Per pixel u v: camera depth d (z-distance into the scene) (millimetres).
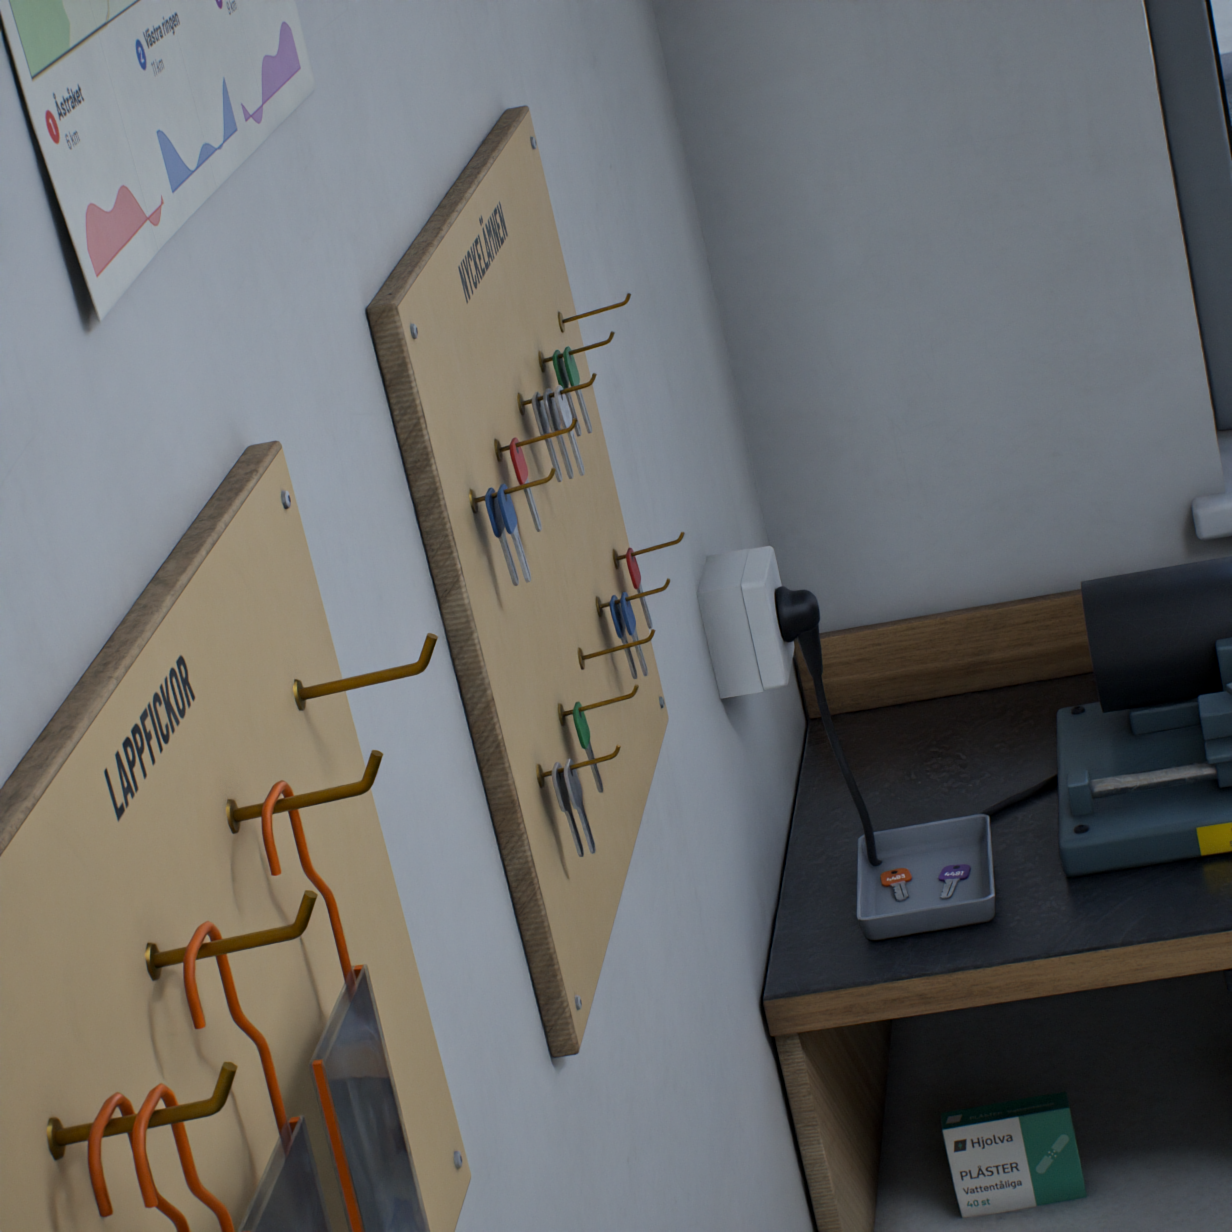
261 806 1241
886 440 2858
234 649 1283
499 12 2105
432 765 1619
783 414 2861
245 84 1488
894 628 2892
